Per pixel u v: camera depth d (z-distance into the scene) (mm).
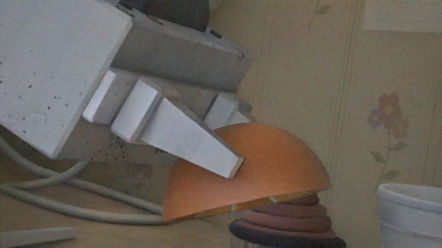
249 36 952
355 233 849
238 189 489
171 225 925
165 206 512
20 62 482
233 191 489
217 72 566
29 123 480
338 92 872
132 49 480
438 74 803
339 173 865
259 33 943
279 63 923
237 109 562
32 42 481
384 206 530
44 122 478
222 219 960
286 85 915
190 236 887
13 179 1047
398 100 828
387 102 835
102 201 996
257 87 940
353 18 867
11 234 719
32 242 743
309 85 896
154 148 554
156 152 558
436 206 506
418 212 512
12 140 1217
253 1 951
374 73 847
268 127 513
